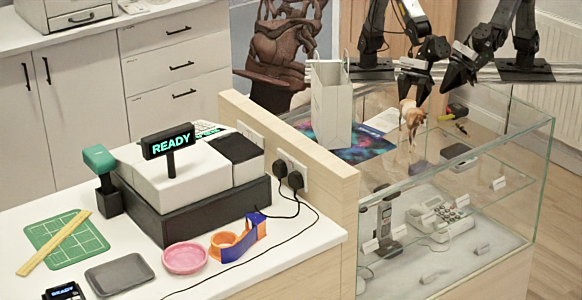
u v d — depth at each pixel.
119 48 3.793
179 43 3.973
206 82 4.163
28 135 3.695
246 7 6.318
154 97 4.013
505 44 4.375
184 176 2.238
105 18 3.721
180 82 4.069
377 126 2.736
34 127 3.697
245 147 2.437
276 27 4.580
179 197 2.236
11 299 2.106
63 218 2.402
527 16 2.862
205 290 2.124
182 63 4.030
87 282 2.159
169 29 3.908
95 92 3.809
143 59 3.890
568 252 3.684
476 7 4.462
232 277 2.166
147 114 4.029
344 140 2.606
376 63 3.050
